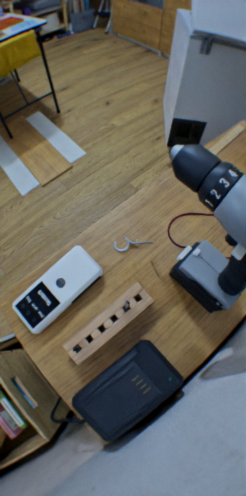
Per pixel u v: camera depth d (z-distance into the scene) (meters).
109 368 0.312
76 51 2.025
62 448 0.450
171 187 0.461
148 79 1.801
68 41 2.144
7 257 1.221
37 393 0.649
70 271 0.374
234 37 0.690
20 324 0.367
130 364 0.304
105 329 0.362
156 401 0.288
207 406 0.238
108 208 1.327
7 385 0.538
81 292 0.370
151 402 0.284
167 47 1.815
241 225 0.188
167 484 0.148
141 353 0.312
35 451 0.564
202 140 1.398
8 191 1.370
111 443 0.321
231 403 0.207
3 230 1.277
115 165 1.435
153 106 1.654
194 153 0.203
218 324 0.370
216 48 0.806
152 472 0.181
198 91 1.058
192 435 0.203
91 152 1.474
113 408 0.281
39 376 0.764
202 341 0.361
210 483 0.118
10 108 1.669
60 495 0.220
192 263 0.341
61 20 2.380
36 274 0.398
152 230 0.428
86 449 0.359
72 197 1.352
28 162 1.427
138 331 0.367
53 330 0.365
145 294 0.358
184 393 0.322
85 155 1.464
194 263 0.341
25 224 1.290
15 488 0.313
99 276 0.380
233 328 0.368
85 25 2.191
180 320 0.373
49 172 1.395
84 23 2.156
